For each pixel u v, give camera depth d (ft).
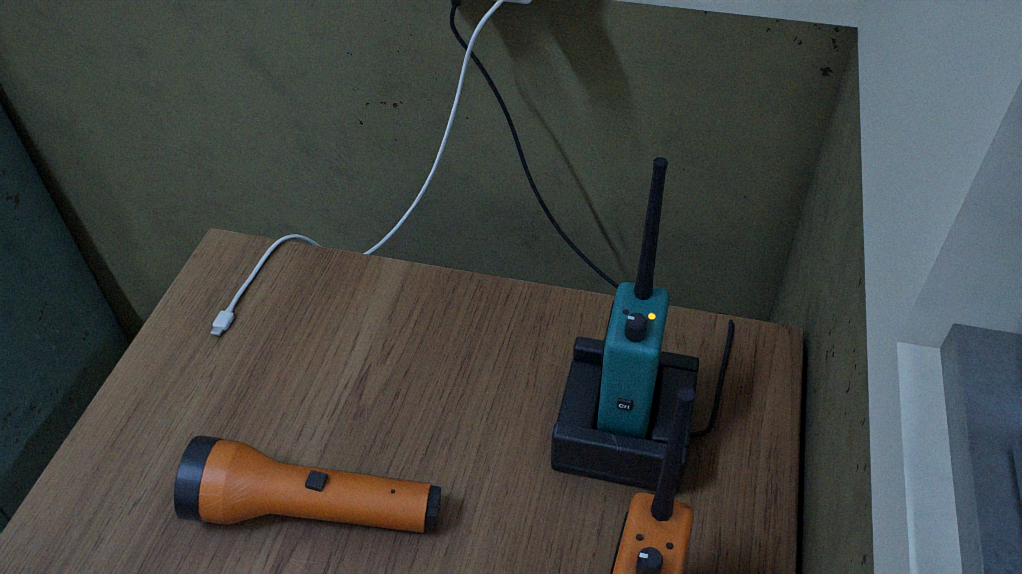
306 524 1.960
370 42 2.808
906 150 1.601
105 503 2.003
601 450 1.924
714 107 2.676
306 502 1.874
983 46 1.251
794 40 2.458
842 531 1.598
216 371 2.252
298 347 2.300
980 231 1.252
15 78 3.316
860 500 1.508
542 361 2.256
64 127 3.448
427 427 2.127
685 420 1.327
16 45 3.191
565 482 2.020
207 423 2.145
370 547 1.921
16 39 3.169
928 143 1.458
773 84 2.572
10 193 3.531
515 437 2.104
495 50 2.717
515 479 2.028
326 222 3.482
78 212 3.824
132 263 4.003
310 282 2.456
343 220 3.449
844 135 2.302
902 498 1.272
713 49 2.537
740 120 2.687
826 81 2.525
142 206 3.688
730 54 2.536
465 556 1.903
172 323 2.363
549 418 2.139
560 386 2.202
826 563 1.682
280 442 2.105
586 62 2.670
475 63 2.769
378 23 2.748
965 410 1.277
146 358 2.284
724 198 2.919
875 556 1.360
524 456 2.068
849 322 1.844
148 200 3.649
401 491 1.889
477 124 2.944
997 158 1.163
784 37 2.459
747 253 3.069
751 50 2.511
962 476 1.236
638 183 2.960
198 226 3.694
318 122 3.109
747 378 2.210
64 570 1.896
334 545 1.925
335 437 2.112
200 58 3.026
